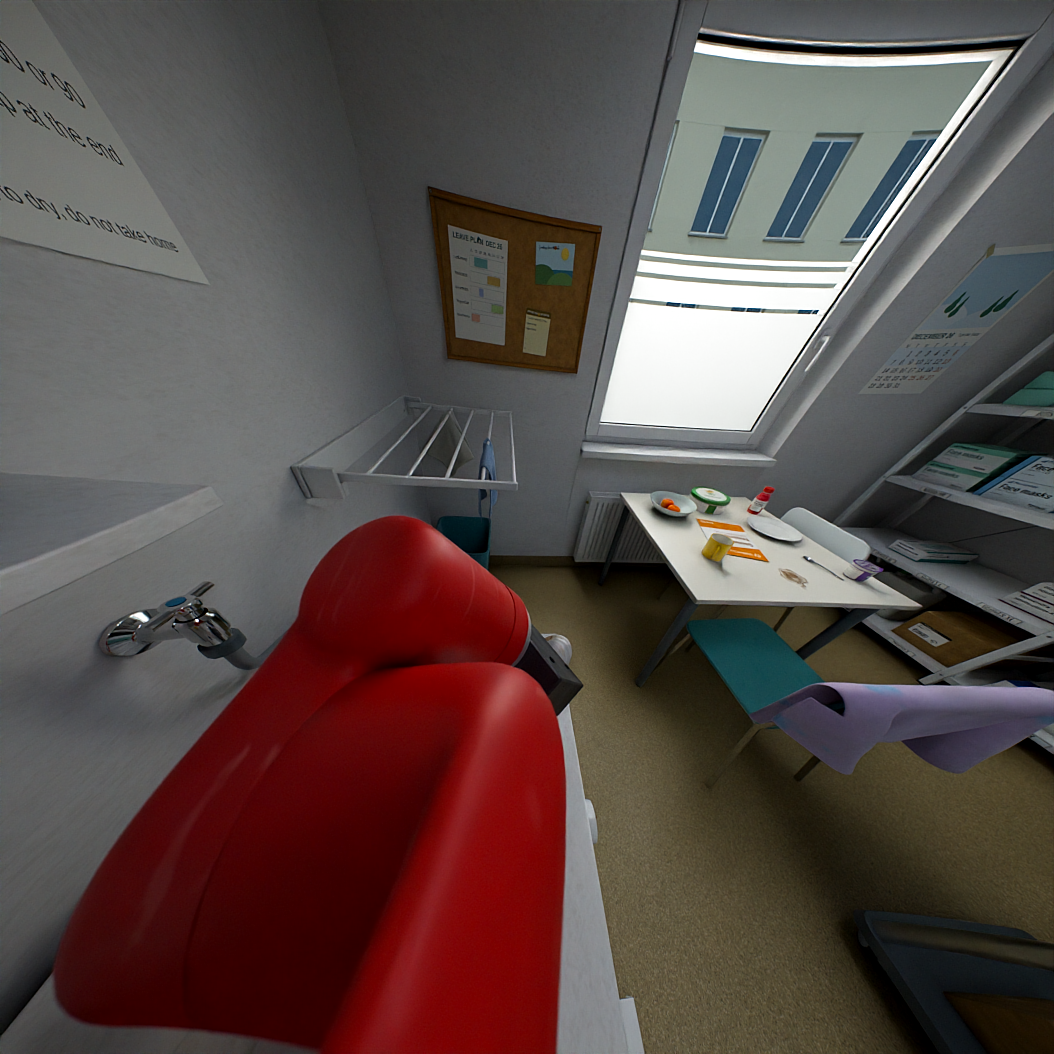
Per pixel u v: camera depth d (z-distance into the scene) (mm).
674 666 1558
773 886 1022
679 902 961
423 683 100
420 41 880
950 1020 871
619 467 1661
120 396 381
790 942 955
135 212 413
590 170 1005
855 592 1097
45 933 386
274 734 98
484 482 688
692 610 1062
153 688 418
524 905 64
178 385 431
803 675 1115
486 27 877
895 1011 926
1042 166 1186
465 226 1034
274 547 576
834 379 1489
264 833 81
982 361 1532
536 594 1867
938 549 1750
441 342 1221
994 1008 830
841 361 1455
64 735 360
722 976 894
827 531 1362
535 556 2038
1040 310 1439
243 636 437
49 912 384
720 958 911
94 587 363
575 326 1220
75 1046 334
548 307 1174
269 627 575
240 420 509
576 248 1087
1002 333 1471
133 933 84
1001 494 1540
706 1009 859
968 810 1287
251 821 83
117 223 397
